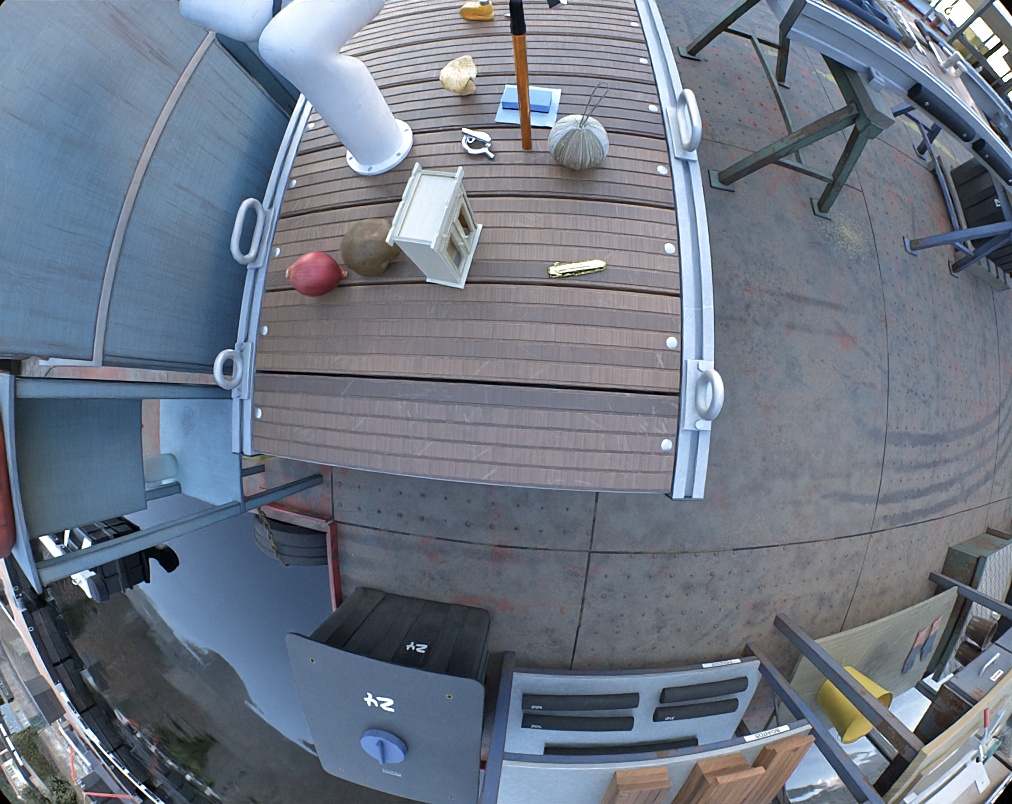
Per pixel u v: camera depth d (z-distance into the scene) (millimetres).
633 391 603
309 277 457
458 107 506
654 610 1049
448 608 1083
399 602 1083
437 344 506
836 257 974
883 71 336
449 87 456
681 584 1041
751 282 1021
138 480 544
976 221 648
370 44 529
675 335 474
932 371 904
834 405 982
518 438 494
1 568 2292
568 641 1079
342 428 520
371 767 740
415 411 508
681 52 1020
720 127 1022
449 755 713
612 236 481
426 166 510
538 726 917
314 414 526
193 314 574
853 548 958
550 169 490
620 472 481
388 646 831
